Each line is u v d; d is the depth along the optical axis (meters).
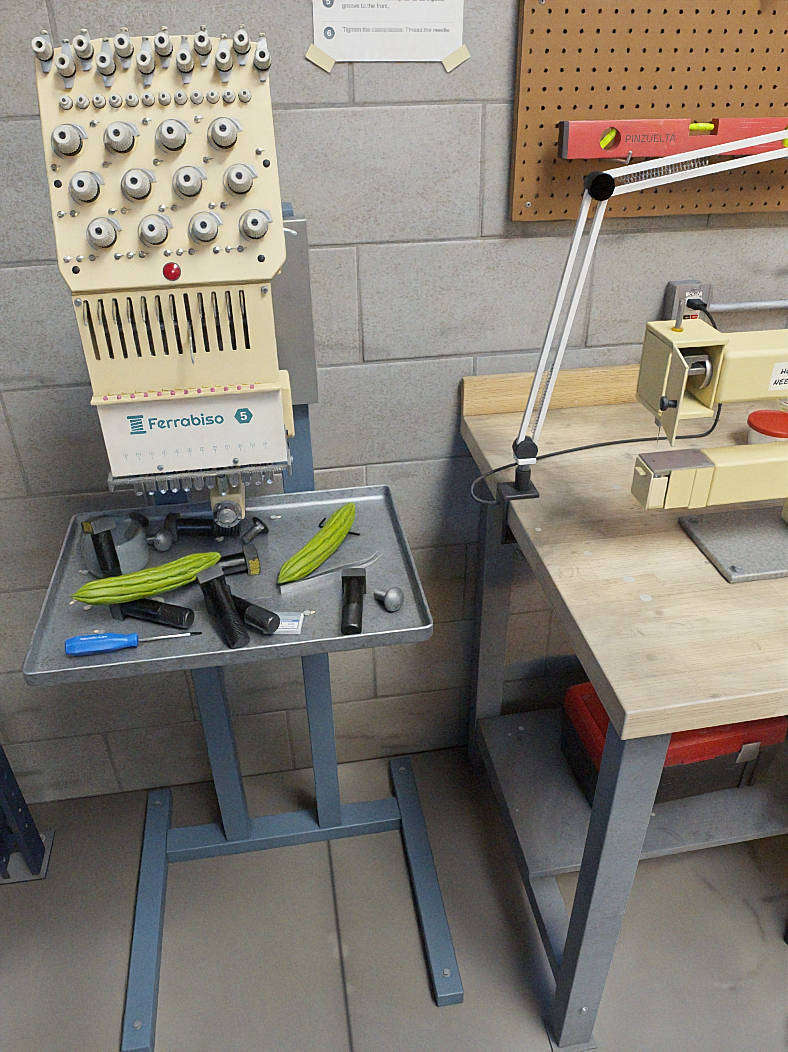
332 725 1.556
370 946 1.536
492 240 1.308
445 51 1.145
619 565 1.051
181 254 0.833
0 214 1.163
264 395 0.929
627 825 1.036
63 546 1.104
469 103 1.191
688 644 0.918
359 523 1.185
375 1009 1.435
